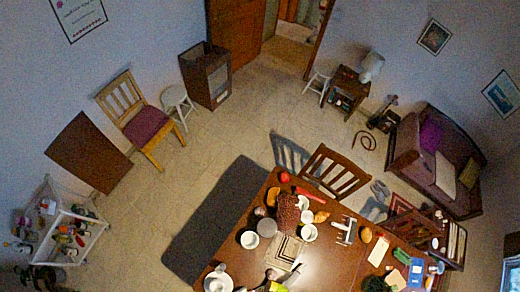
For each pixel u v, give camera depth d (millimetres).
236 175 1897
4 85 393
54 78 738
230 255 872
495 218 1016
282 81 2695
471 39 885
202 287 769
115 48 1086
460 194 1527
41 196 839
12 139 555
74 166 1144
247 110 2337
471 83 1163
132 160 1841
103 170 1460
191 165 1899
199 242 1531
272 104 2431
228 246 895
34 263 581
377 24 1534
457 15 850
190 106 2086
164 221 1580
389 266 858
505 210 894
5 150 511
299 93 2599
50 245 1044
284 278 832
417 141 1637
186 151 1972
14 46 360
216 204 1728
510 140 1003
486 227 1109
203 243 1531
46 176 875
